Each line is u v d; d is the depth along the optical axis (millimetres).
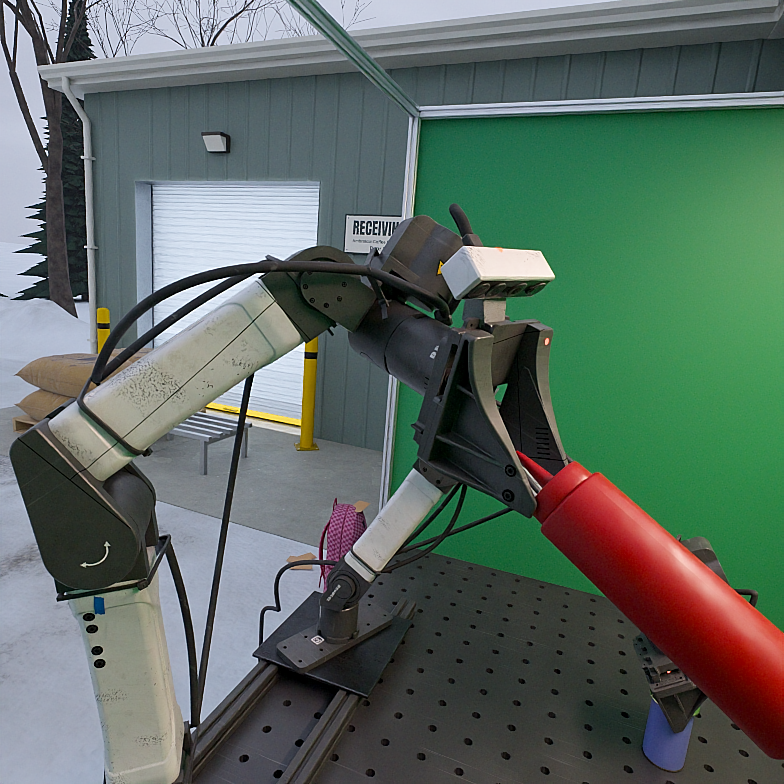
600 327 1056
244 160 4921
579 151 1021
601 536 319
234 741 719
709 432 1015
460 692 837
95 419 377
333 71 4429
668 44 3520
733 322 973
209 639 561
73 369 4246
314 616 937
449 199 1124
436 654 919
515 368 403
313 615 939
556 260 1066
